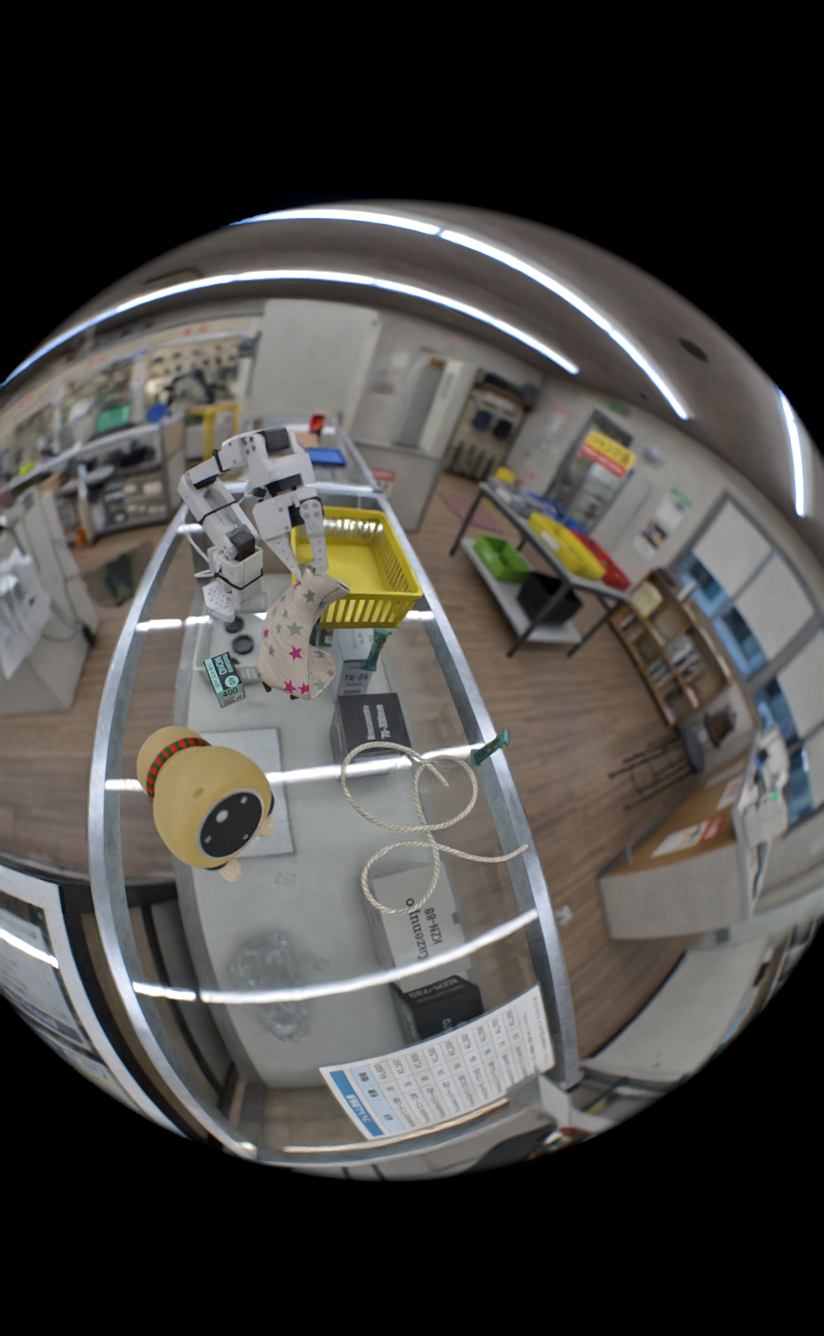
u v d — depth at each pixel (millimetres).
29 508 437
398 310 1656
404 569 476
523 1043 178
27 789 678
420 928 390
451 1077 143
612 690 2152
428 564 2299
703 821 956
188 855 182
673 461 1564
